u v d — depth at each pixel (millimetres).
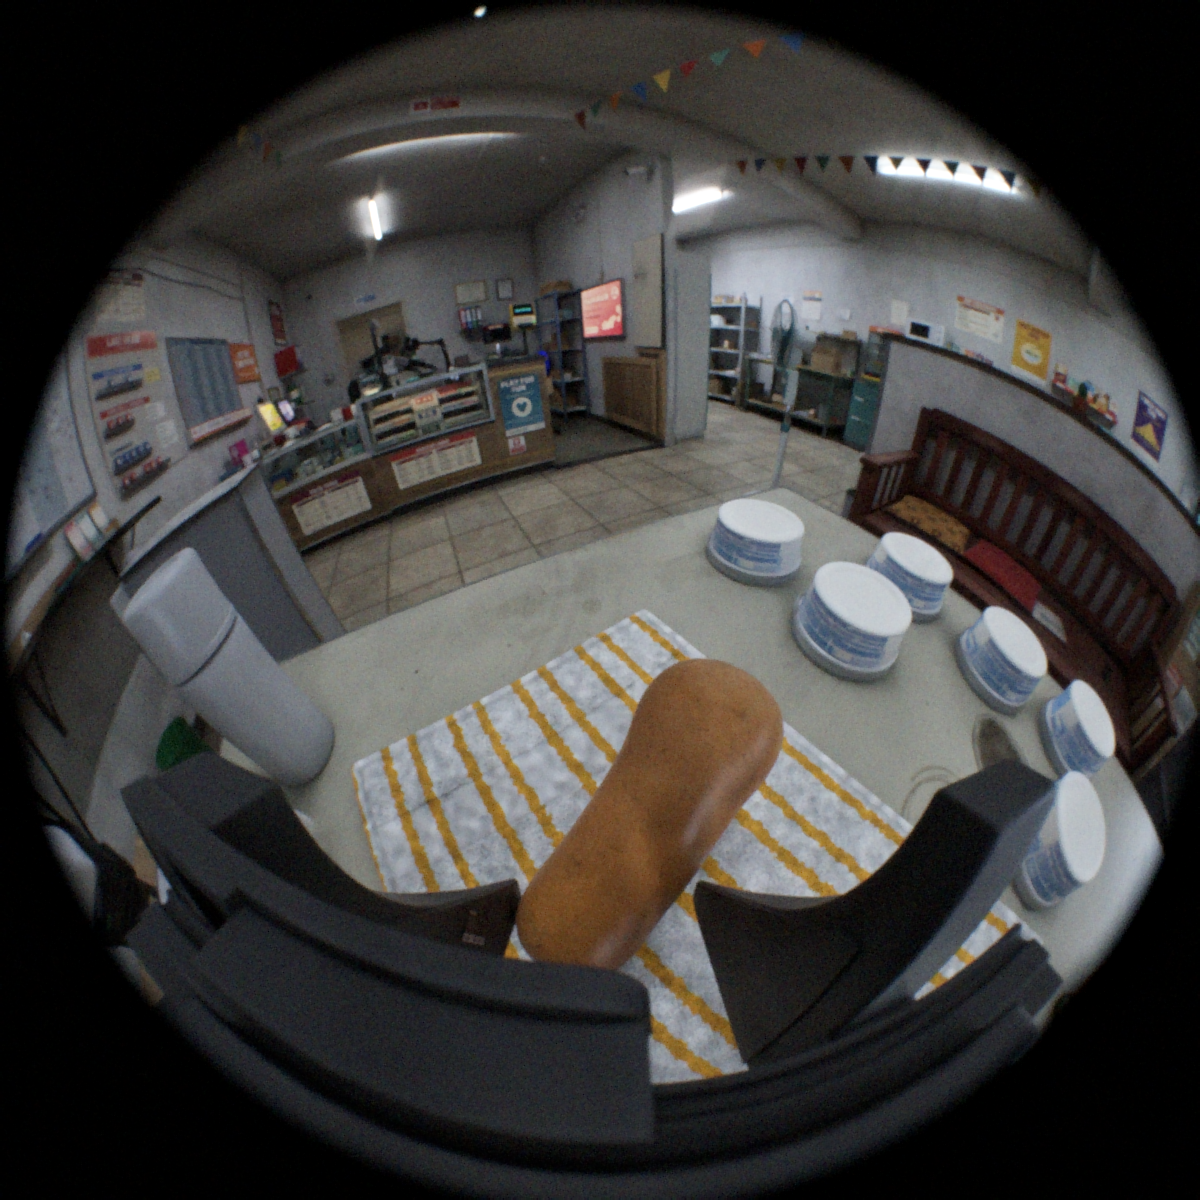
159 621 79
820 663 242
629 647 268
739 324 3982
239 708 129
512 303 3837
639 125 855
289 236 1139
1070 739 110
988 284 1048
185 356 742
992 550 927
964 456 1031
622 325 2667
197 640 102
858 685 228
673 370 2569
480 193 1874
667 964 113
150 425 597
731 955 63
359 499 2010
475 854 157
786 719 216
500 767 198
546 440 2477
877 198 1152
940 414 1048
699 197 2245
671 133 936
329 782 184
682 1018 89
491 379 2009
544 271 3421
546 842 164
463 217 2372
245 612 591
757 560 308
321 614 914
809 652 250
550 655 271
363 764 194
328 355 3010
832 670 236
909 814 149
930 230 1163
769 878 140
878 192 1045
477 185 1688
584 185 1950
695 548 373
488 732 217
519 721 223
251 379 1709
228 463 1485
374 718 227
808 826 157
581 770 197
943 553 1008
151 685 617
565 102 611
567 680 247
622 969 112
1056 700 145
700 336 2531
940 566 263
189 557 99
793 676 242
